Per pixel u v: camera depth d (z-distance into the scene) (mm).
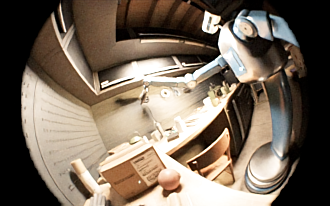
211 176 481
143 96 876
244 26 135
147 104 1068
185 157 1109
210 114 766
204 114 826
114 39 531
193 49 1322
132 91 1038
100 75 741
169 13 982
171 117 1142
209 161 428
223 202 55
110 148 742
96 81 706
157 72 1031
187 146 1174
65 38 107
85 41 342
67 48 155
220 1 511
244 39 201
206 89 1612
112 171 170
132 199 141
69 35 132
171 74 1224
